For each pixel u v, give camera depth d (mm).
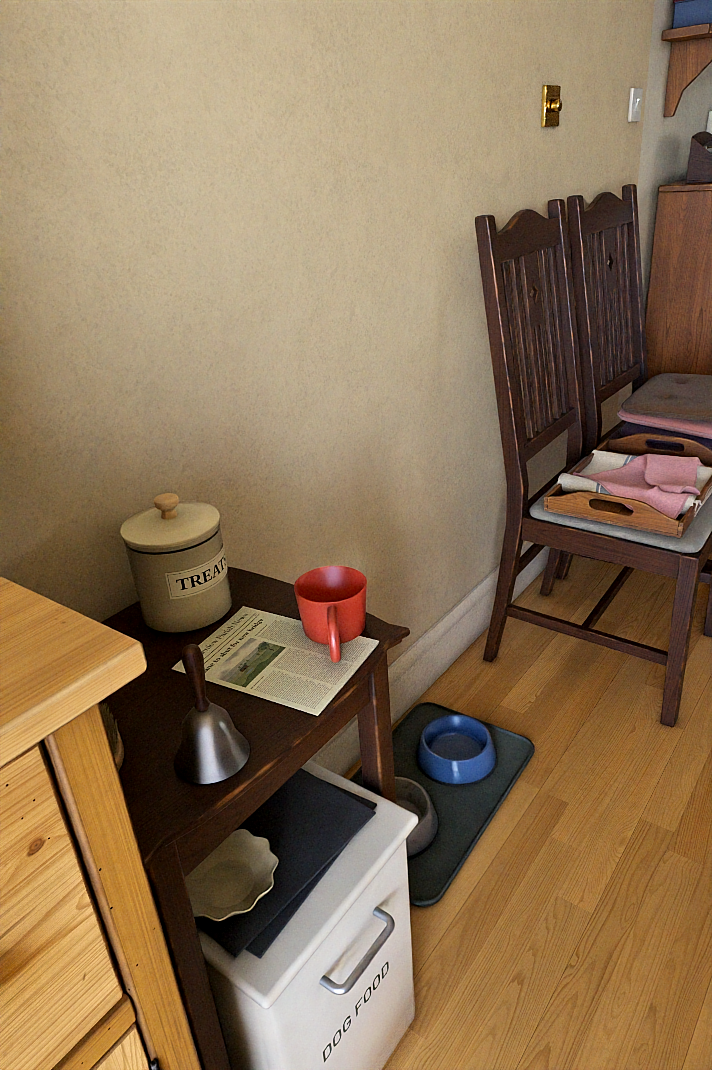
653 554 1590
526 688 1888
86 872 518
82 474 982
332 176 1241
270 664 910
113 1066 573
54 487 953
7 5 787
